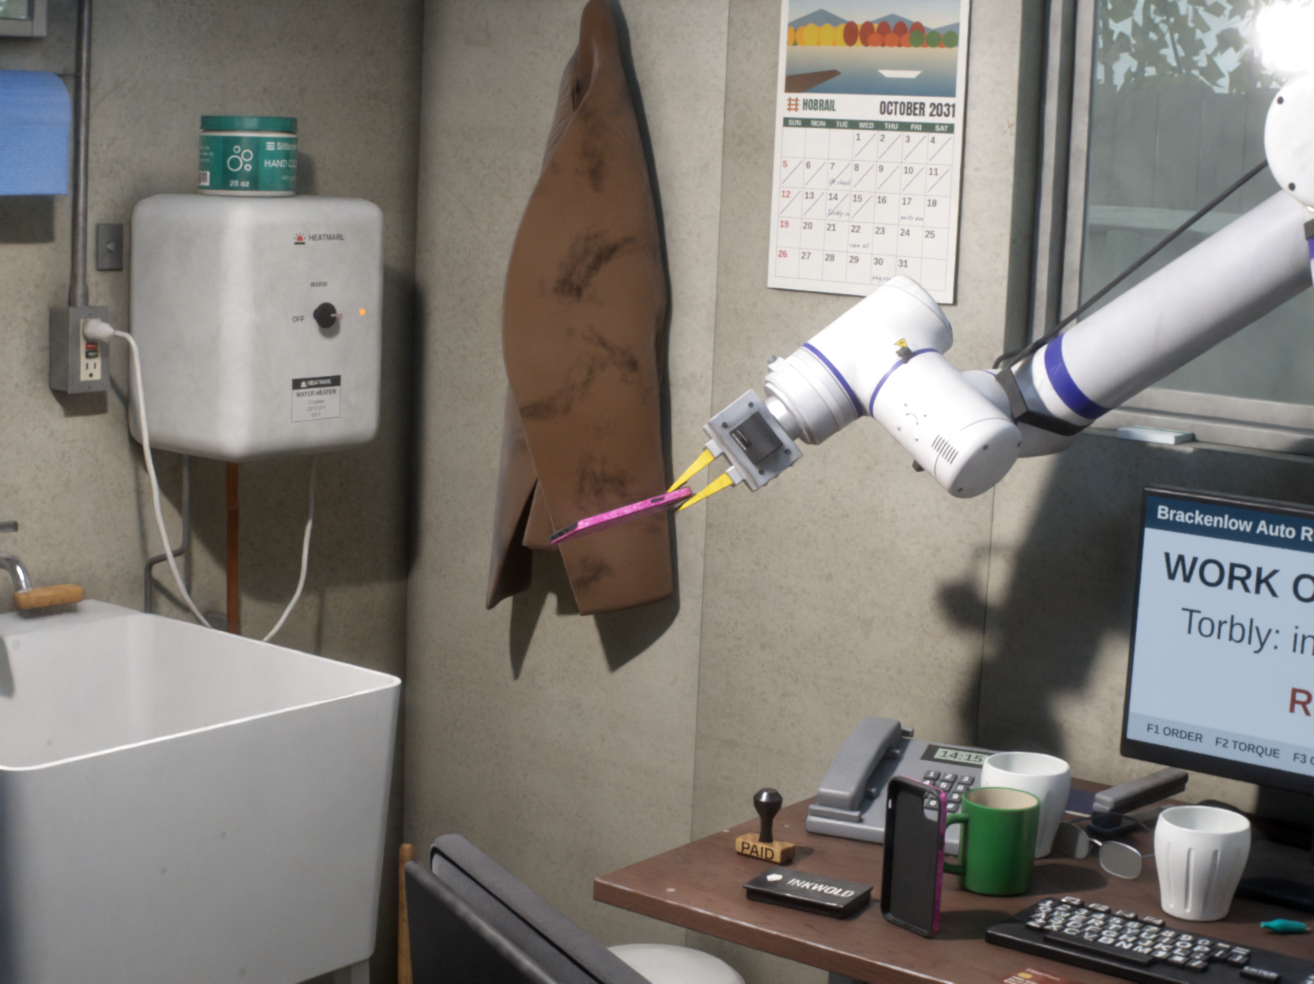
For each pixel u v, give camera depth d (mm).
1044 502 2622
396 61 3132
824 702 2857
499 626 3203
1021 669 2667
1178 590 2295
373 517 3232
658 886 2185
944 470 2202
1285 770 2239
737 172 2848
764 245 2835
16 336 2670
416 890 1768
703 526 2949
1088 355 2227
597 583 2926
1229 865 2100
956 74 2619
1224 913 2130
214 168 2723
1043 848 2310
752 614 2914
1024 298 2660
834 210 2750
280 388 2720
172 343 2724
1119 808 2405
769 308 2841
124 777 2140
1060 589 2621
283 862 2348
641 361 2887
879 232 2713
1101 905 2108
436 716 3306
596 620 3086
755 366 2866
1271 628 2232
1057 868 2282
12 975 2098
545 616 3145
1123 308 2197
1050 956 2010
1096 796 2412
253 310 2666
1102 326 2216
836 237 2753
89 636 2679
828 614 2838
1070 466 2594
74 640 2661
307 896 2390
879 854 2313
